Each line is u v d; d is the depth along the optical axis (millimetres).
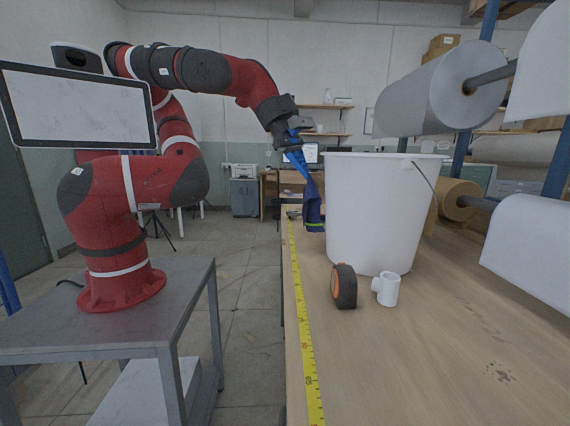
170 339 497
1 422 515
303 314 382
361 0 3193
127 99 544
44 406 960
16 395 942
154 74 553
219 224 3224
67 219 502
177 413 548
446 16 3299
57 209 2146
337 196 494
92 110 516
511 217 418
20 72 449
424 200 453
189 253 2333
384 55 3393
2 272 843
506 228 426
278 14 3187
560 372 293
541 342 338
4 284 854
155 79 567
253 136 3609
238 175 3338
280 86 3434
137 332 510
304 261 562
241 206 3440
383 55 3392
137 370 854
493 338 343
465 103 575
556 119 3330
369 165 426
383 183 428
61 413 936
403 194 431
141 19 3126
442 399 257
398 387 269
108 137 542
